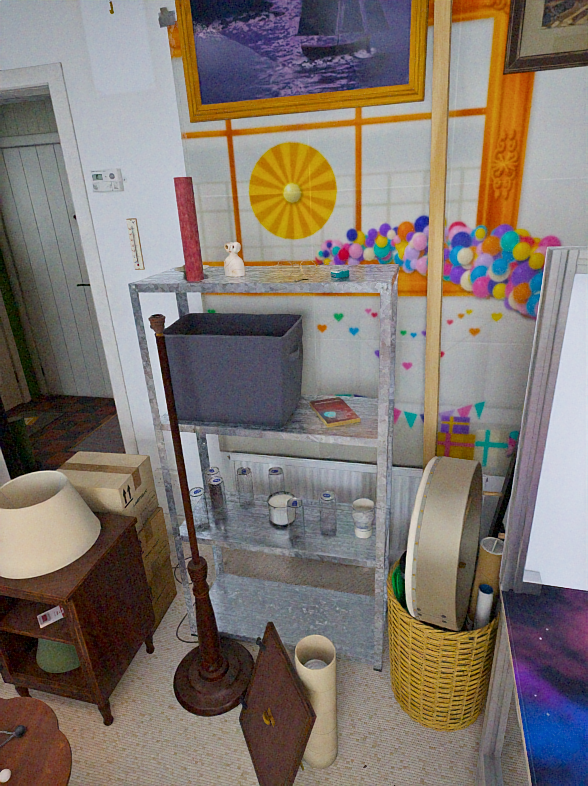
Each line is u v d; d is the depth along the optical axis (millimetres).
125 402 2293
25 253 3927
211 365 1483
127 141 1828
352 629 1890
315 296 1878
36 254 3905
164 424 1586
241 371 1467
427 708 1549
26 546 1425
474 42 1457
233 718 1645
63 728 1643
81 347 4151
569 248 829
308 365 1997
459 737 1552
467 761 1487
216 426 1545
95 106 1807
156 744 1580
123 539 1630
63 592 1375
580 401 936
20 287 4065
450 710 1519
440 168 1525
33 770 1137
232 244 1402
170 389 1326
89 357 4168
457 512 1255
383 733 1575
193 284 1370
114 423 3809
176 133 1773
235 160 1757
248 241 1860
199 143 1765
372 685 1727
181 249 1941
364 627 1895
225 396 1521
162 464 1651
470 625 1552
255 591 2093
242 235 1857
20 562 1428
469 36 1454
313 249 1811
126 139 1826
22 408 4189
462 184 1608
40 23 1742
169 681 1781
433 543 1249
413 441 2012
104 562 1535
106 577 1549
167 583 2073
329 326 1911
